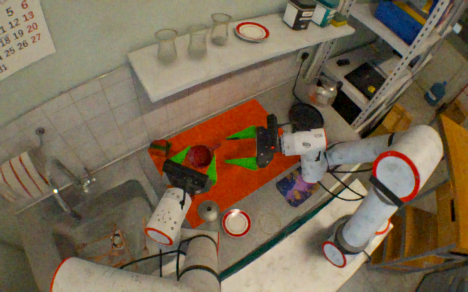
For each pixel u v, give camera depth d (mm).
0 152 495
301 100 1295
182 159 737
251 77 1109
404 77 1555
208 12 680
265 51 696
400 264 1439
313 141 728
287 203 957
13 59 377
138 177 920
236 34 726
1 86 394
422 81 3247
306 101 1297
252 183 985
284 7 857
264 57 694
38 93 498
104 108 703
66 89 560
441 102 3063
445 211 1062
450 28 1581
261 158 754
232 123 1138
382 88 1120
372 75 1420
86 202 825
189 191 660
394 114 2000
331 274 787
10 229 744
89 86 602
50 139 625
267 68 1130
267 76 1189
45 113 550
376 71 1460
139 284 252
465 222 910
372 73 1434
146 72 581
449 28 1560
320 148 732
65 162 745
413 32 882
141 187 950
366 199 532
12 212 696
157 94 546
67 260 251
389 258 1466
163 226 533
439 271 1433
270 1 789
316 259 818
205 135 1080
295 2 718
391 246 1523
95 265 267
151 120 906
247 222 881
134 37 592
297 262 805
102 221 943
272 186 991
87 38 497
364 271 1629
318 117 1224
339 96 1496
